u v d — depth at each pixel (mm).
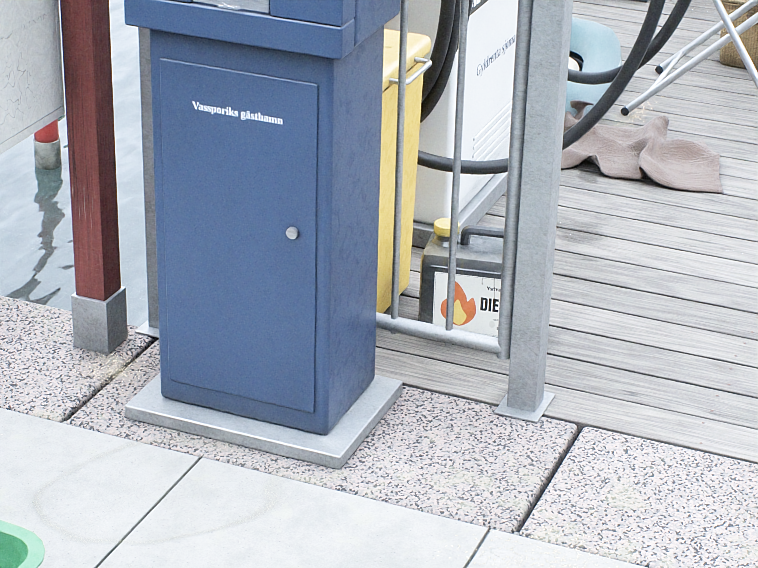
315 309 3376
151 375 3753
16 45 3411
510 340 3626
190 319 3493
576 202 4592
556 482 3426
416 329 3692
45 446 3499
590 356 3872
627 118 5122
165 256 3457
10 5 3367
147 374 3756
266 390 3493
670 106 5215
